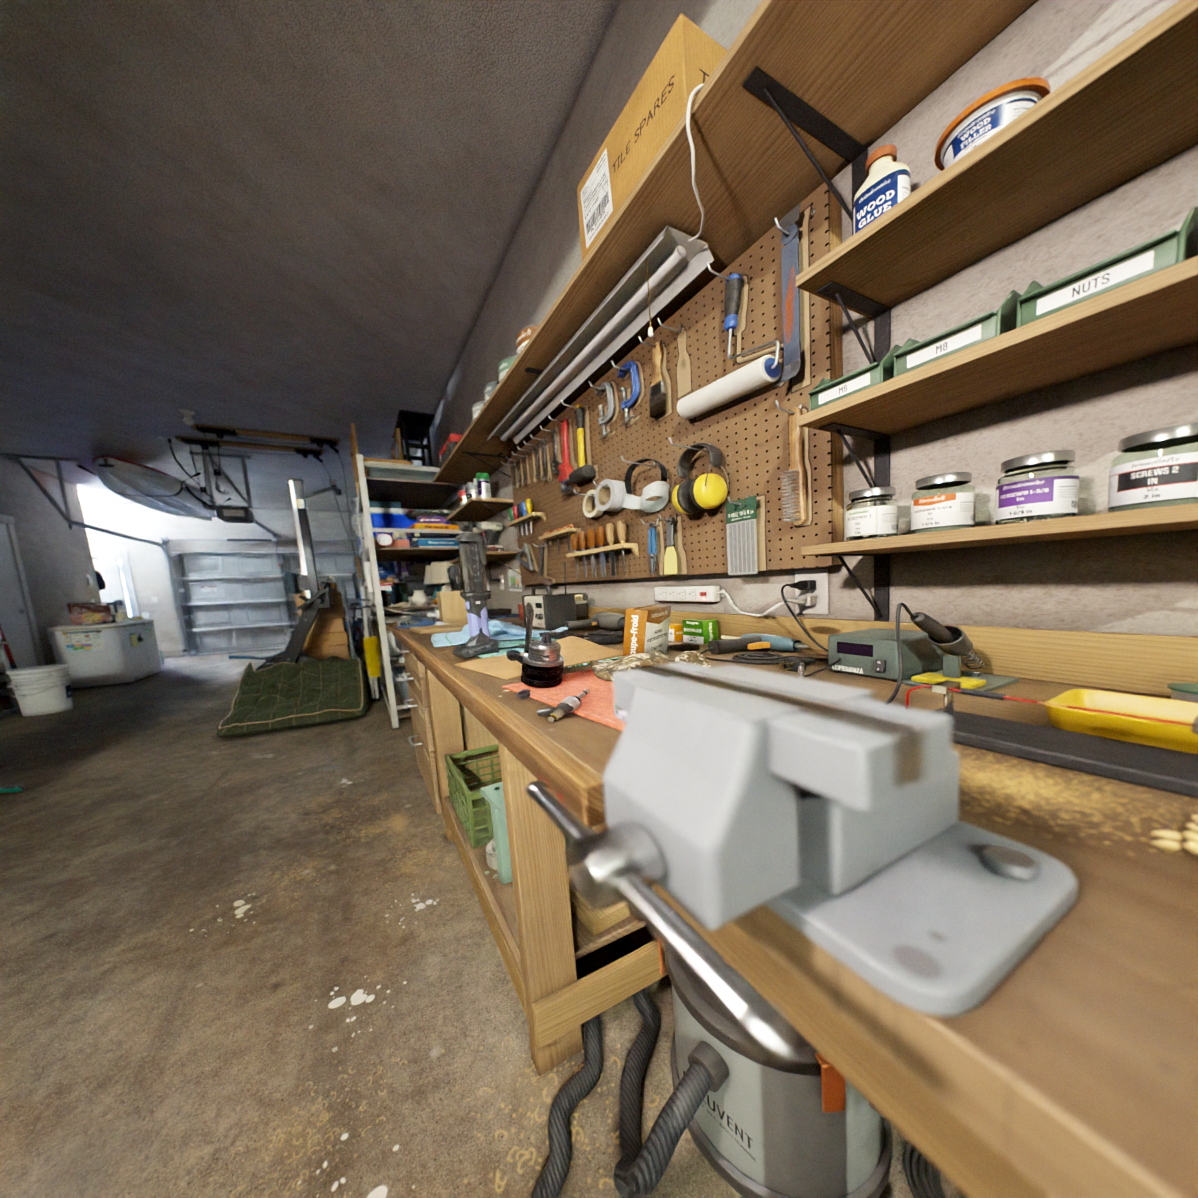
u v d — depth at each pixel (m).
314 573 3.586
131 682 4.799
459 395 2.950
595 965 0.975
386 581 3.461
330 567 7.756
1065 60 0.502
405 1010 0.889
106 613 4.832
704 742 0.168
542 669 0.596
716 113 0.623
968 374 0.499
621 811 0.197
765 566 0.895
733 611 1.048
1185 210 0.446
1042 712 0.433
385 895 1.231
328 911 1.178
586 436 1.459
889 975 0.148
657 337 1.095
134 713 3.421
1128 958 0.161
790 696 0.183
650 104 0.709
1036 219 0.521
